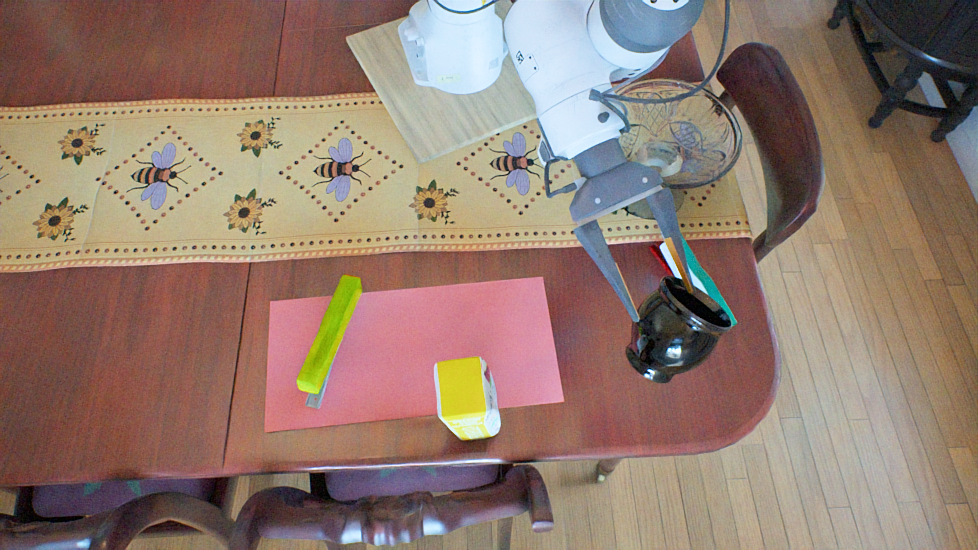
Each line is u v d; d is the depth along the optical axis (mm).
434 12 1115
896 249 1999
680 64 1294
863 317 1886
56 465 912
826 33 2433
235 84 1248
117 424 940
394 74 1247
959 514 1635
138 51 1284
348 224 1104
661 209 773
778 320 1877
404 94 1224
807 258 1976
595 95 725
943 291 1931
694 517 1621
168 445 927
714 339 738
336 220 1107
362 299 1038
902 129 2221
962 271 1964
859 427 1735
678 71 1285
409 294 1043
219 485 1217
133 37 1302
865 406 1762
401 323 1019
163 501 946
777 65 1163
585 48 739
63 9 1336
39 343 996
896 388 1787
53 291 1037
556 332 1019
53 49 1283
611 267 753
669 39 677
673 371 756
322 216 1111
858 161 2153
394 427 945
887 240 2011
